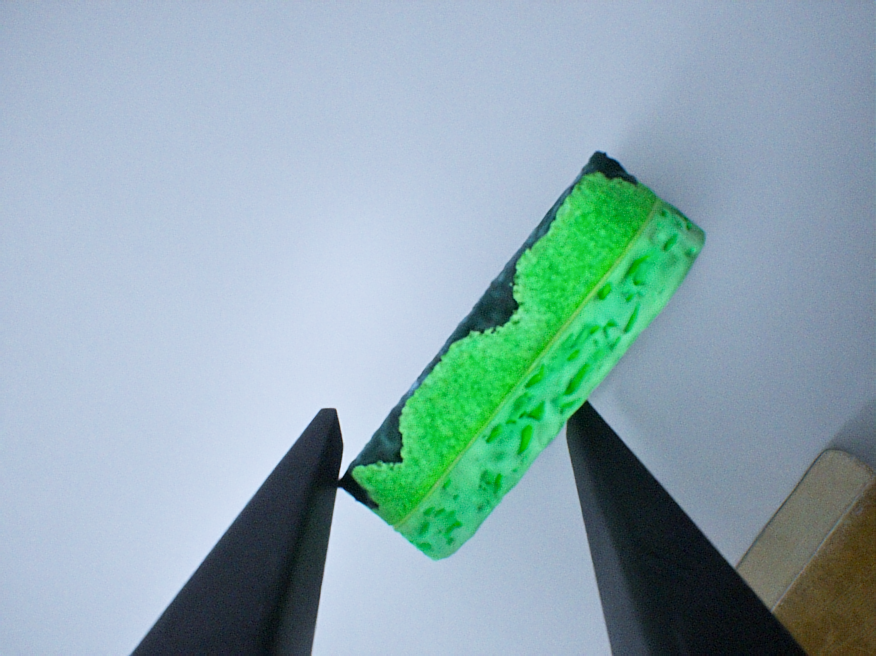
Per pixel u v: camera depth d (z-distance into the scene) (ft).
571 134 0.739
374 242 0.767
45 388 0.816
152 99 0.773
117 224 0.790
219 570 0.355
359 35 0.748
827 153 0.719
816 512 0.694
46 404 0.818
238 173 0.773
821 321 0.736
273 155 0.768
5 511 0.835
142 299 0.796
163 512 0.818
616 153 0.737
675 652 0.295
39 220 0.797
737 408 0.752
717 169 0.730
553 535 0.782
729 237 0.735
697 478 0.762
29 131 0.788
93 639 0.841
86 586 0.835
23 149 0.791
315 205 0.769
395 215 0.763
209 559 0.363
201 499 0.813
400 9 0.741
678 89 0.726
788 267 0.733
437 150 0.752
